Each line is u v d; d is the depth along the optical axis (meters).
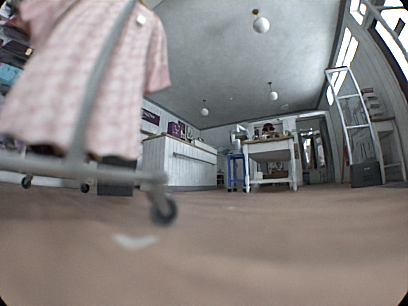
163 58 0.636
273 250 0.243
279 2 1.574
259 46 2.538
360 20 1.110
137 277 0.159
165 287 0.146
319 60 2.586
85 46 0.357
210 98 4.592
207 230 0.403
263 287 0.139
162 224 0.424
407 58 0.295
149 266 0.193
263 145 2.129
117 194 1.229
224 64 3.130
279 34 2.180
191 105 5.028
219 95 4.416
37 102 0.256
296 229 0.343
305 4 1.488
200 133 7.245
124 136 0.478
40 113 0.261
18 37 0.794
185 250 0.265
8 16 0.634
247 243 0.293
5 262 0.083
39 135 0.258
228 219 0.535
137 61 0.531
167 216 0.447
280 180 1.913
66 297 0.086
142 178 0.396
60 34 0.280
